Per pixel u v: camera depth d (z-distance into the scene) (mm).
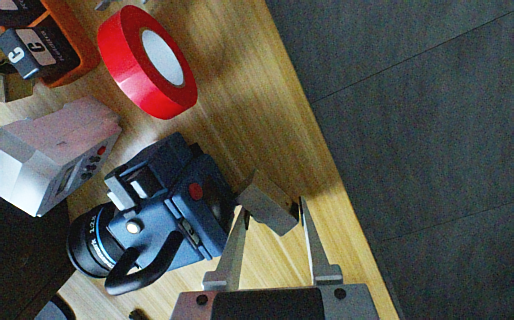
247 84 236
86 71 236
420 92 1060
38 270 293
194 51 229
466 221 1281
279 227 252
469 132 1104
